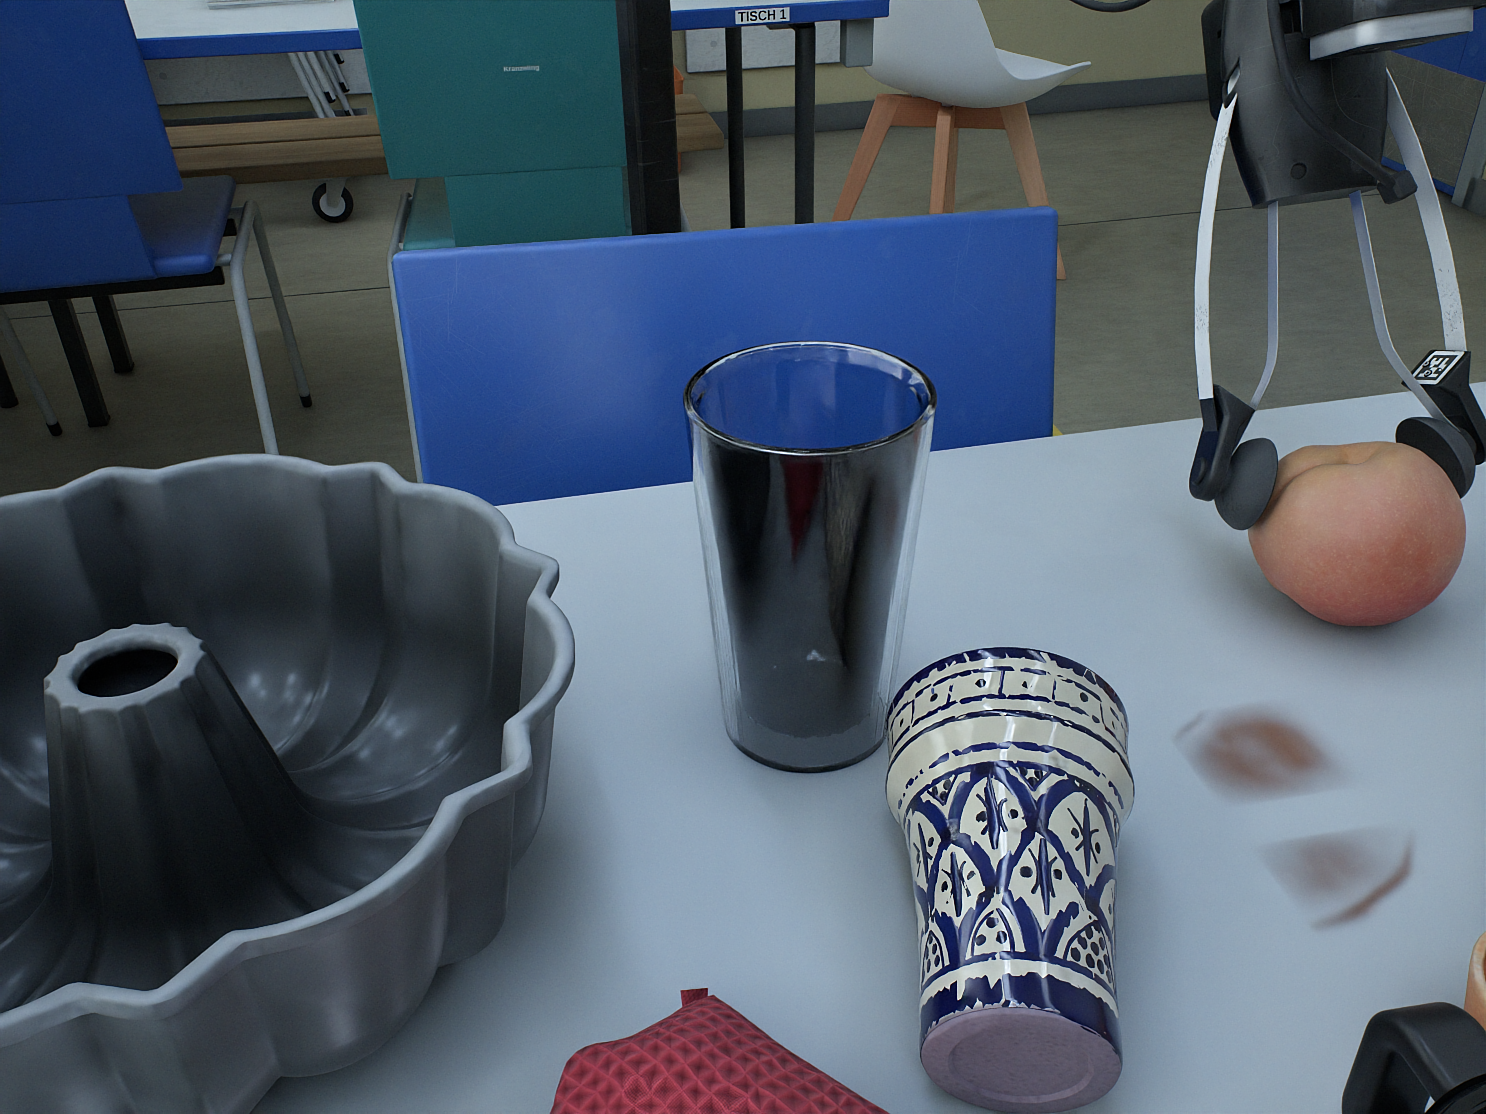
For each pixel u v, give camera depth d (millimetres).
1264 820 461
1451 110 3257
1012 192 3434
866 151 2836
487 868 368
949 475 673
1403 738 496
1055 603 574
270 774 418
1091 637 553
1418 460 517
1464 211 3215
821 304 748
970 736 394
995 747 390
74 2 1520
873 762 489
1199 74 4127
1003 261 755
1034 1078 355
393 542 490
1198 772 482
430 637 500
